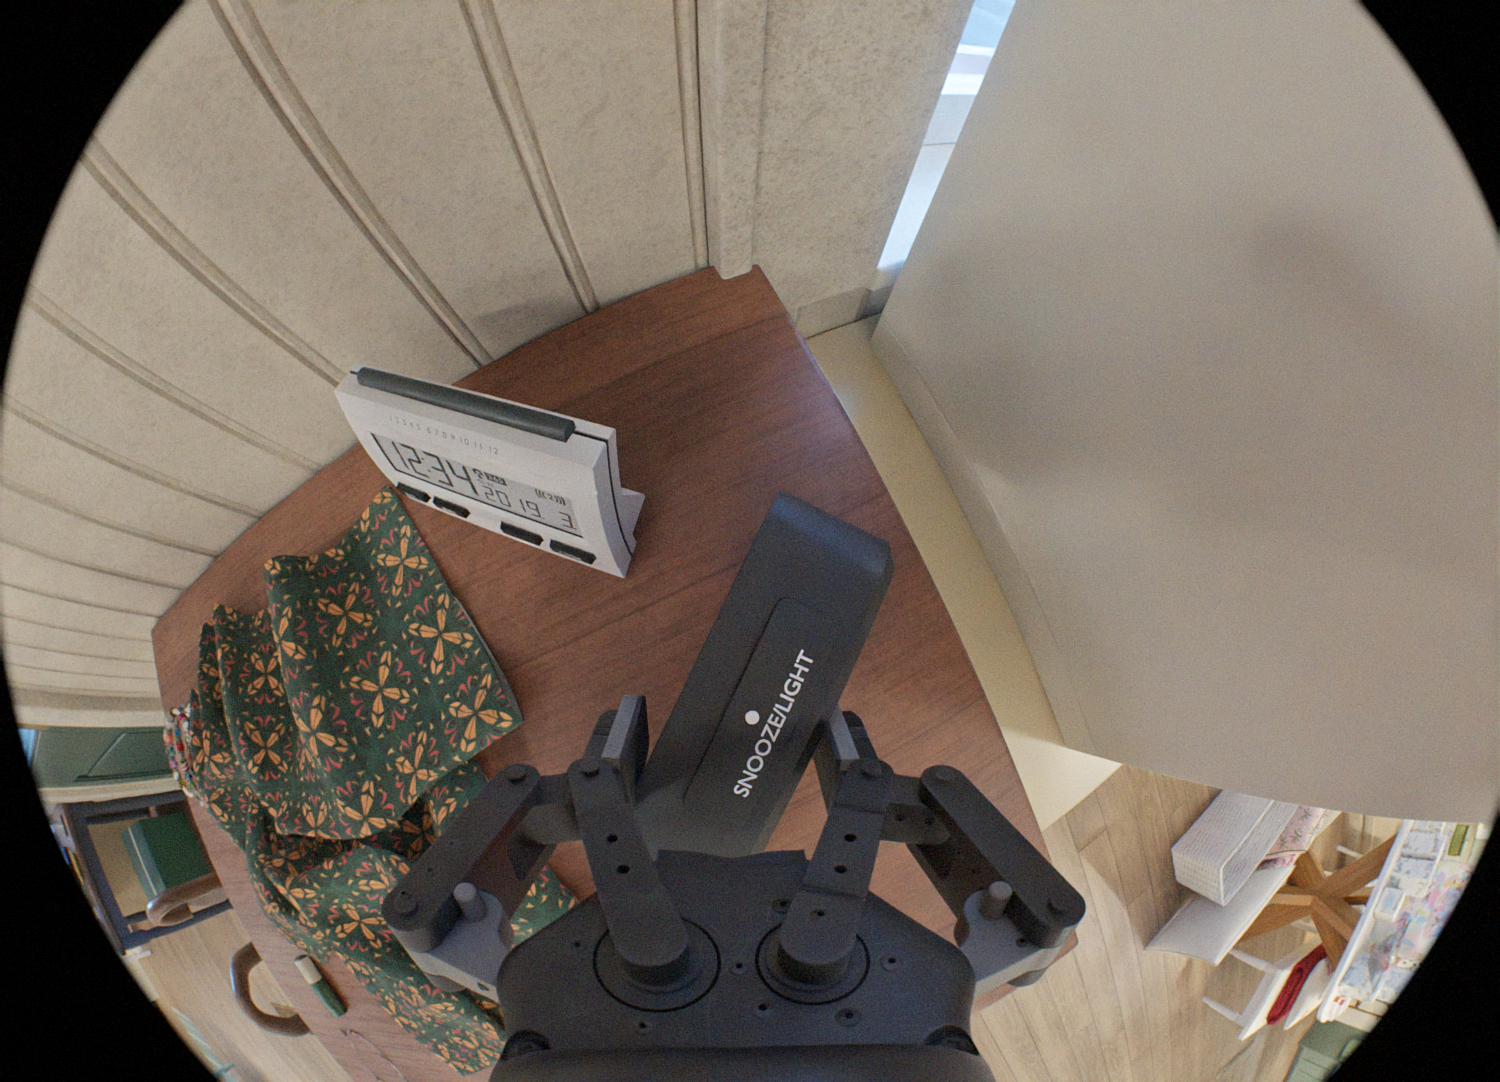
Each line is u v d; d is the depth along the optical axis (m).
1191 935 0.712
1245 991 0.758
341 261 0.124
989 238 0.207
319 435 0.193
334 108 0.071
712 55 0.119
